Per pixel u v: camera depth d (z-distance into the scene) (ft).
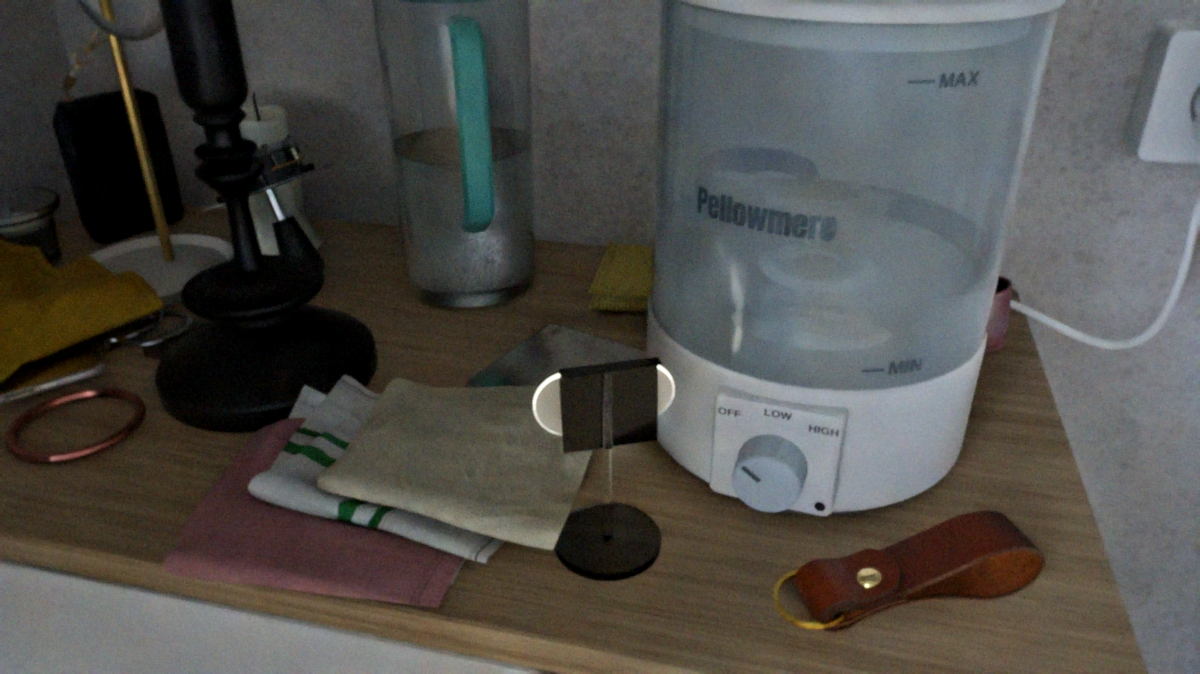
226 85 1.550
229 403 1.673
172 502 1.513
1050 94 2.070
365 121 2.532
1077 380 2.374
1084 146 2.104
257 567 1.312
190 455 1.628
